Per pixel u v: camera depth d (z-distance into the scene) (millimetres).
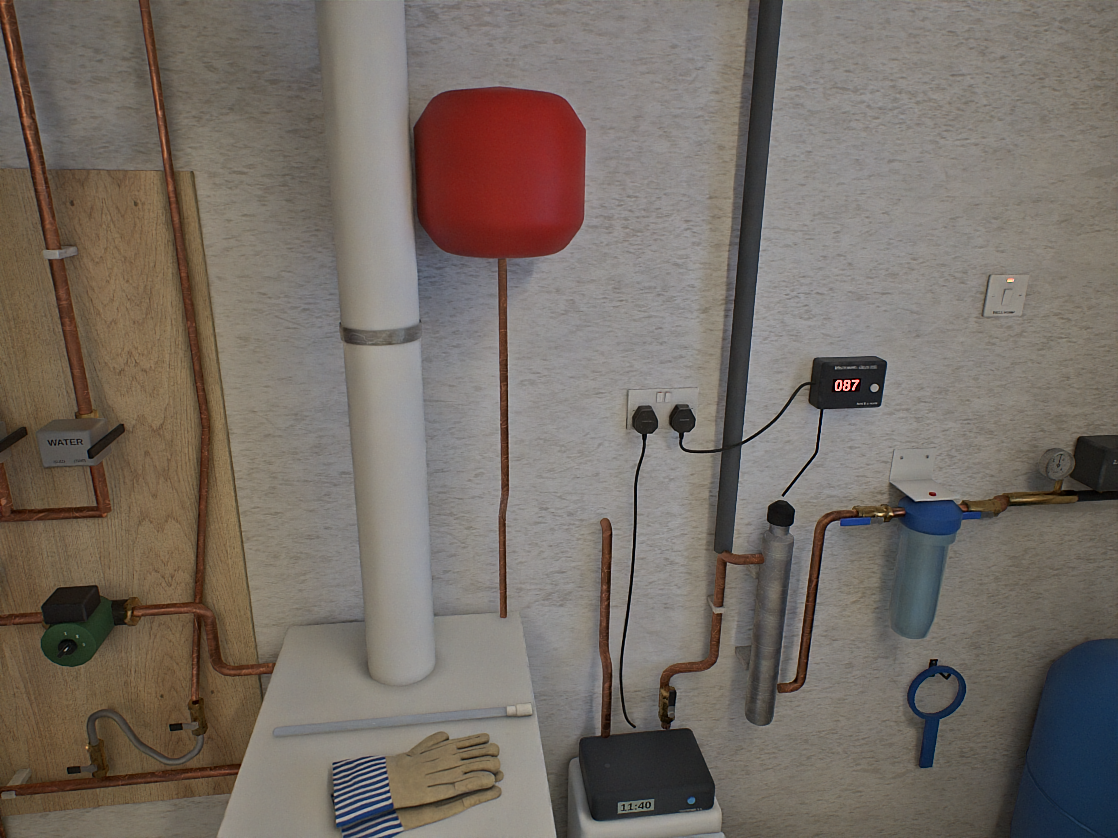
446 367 1485
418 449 1294
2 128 1260
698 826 1603
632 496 1627
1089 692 1655
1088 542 1830
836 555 1745
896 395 1637
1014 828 1886
